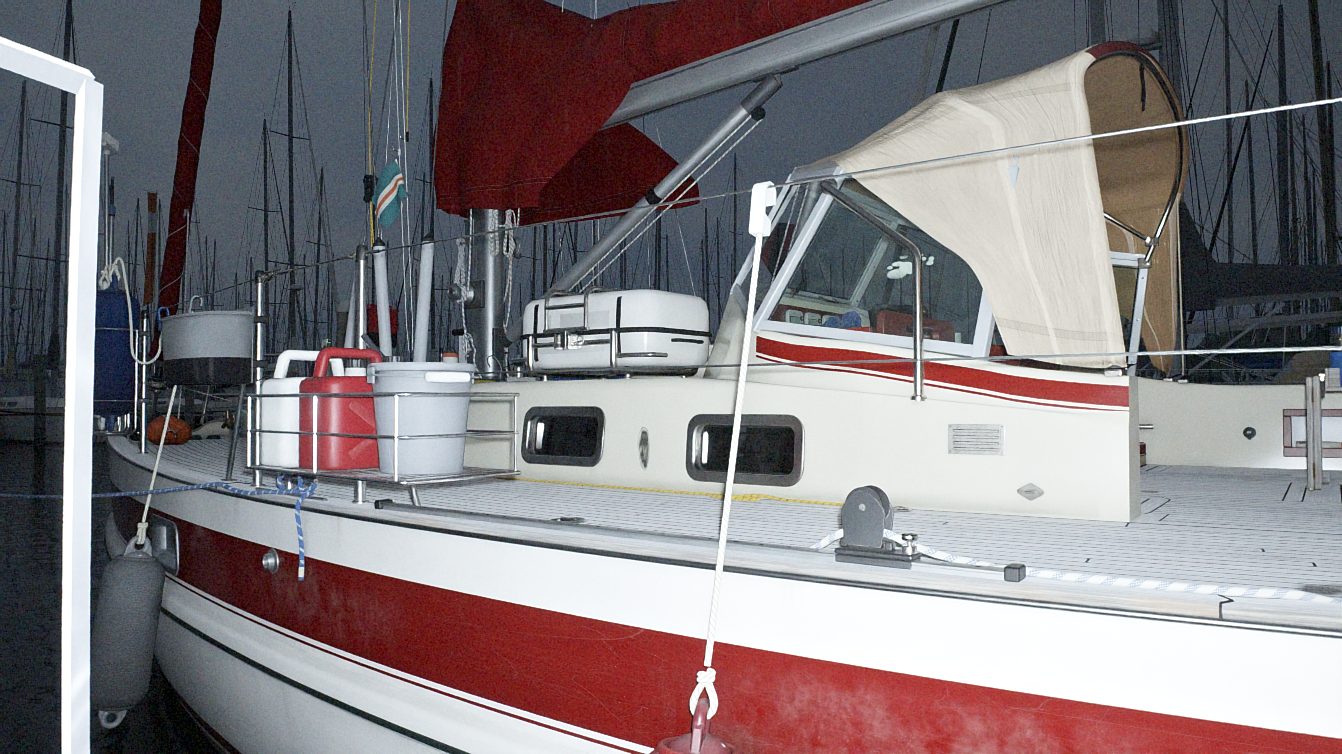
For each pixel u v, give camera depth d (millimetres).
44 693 3850
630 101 3879
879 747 1264
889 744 1256
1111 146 3176
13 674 4111
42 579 6334
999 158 2085
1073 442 1921
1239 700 1026
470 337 4466
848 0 3214
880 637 1265
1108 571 1329
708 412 2483
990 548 1547
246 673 2501
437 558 1836
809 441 2279
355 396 1619
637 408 2648
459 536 1791
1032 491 1942
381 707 1895
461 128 4217
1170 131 3097
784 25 3383
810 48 3341
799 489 2284
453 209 4305
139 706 3708
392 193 3907
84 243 312
